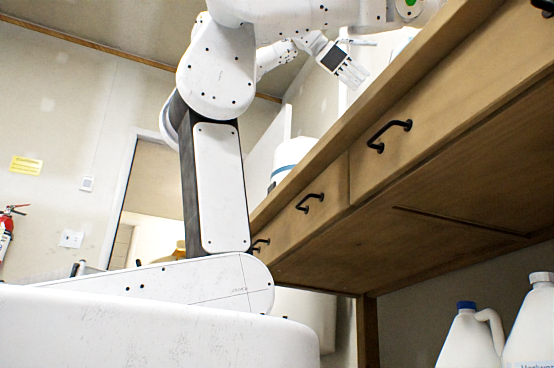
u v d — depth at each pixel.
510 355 0.846
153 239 5.133
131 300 0.585
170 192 4.648
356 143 1.128
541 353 0.798
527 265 1.368
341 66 1.541
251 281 0.821
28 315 0.532
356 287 1.821
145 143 3.508
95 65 3.534
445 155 0.856
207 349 0.592
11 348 0.515
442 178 0.990
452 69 0.841
